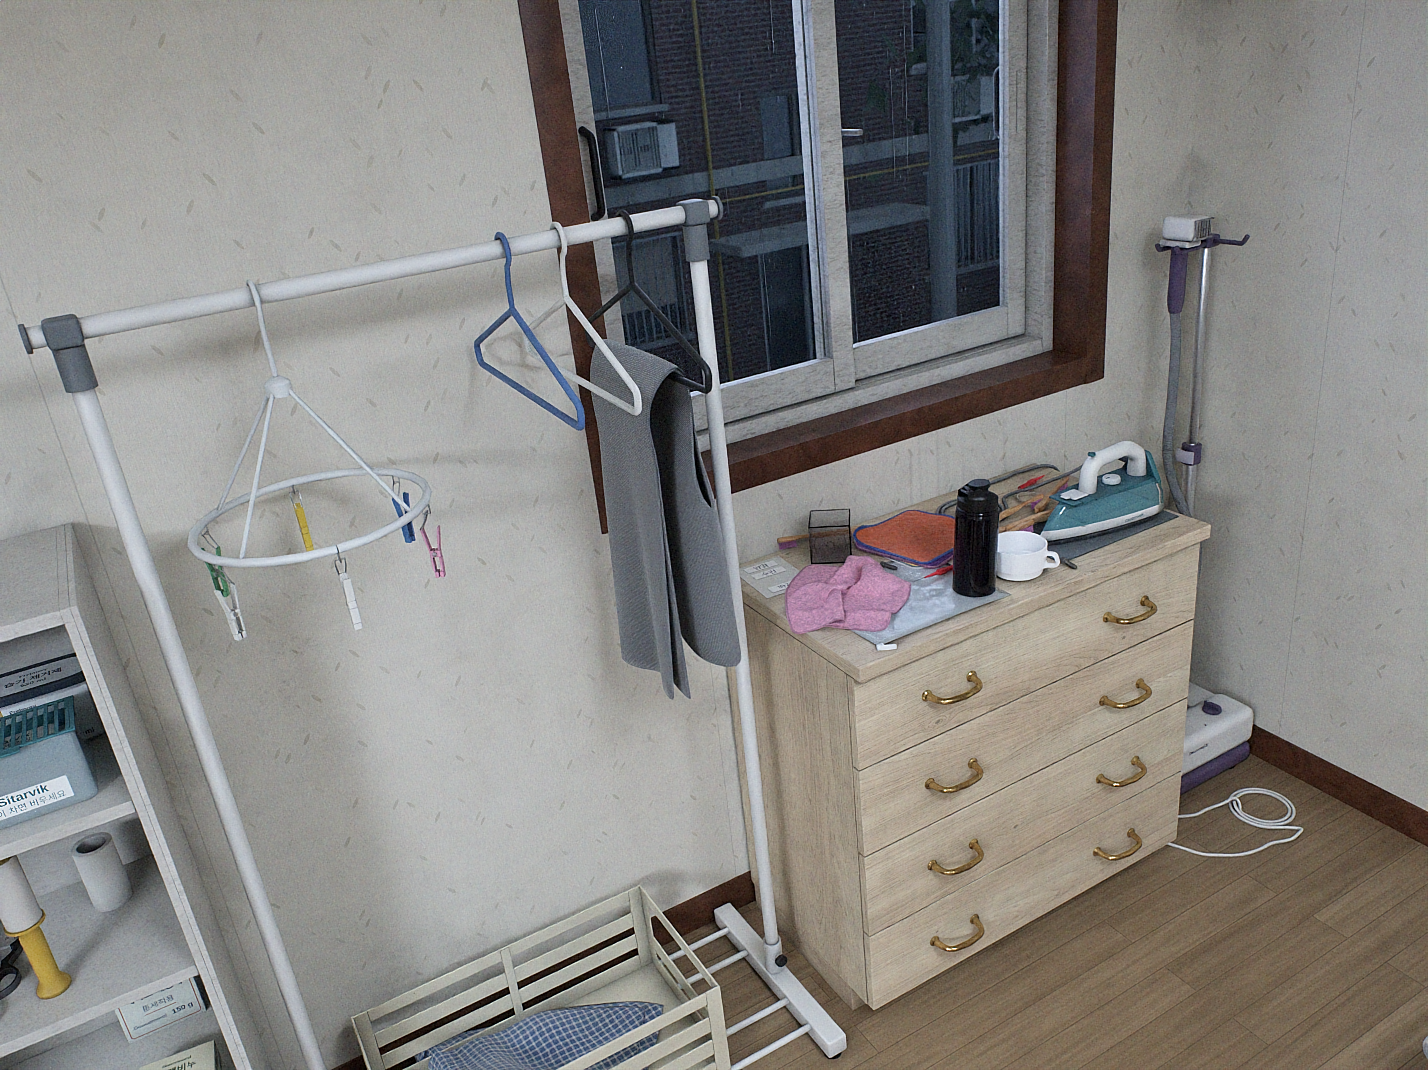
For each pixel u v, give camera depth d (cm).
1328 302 221.7
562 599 197.0
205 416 159.1
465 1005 203.5
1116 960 217.5
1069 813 215.9
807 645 186.5
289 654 175.9
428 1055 204.1
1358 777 246.8
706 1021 191.3
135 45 141.5
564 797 210.4
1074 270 237.4
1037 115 230.1
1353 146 208.7
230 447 162.1
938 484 232.6
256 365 160.4
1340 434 227.5
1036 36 224.4
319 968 195.9
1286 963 212.4
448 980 200.0
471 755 197.7
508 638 194.1
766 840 205.3
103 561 158.4
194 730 147.3
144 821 139.2
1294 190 221.2
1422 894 224.4
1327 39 207.3
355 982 200.4
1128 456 208.8
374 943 199.9
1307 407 232.2
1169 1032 201.2
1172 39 226.4
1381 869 231.8
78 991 147.5
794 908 223.7
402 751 190.8
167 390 155.7
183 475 160.1
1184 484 252.5
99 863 158.8
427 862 200.1
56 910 163.0
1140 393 254.5
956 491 233.0
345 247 161.3
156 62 143.2
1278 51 216.0
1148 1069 194.8
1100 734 212.9
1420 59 194.4
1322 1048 194.8
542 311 178.9
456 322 172.6
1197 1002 206.5
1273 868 235.3
